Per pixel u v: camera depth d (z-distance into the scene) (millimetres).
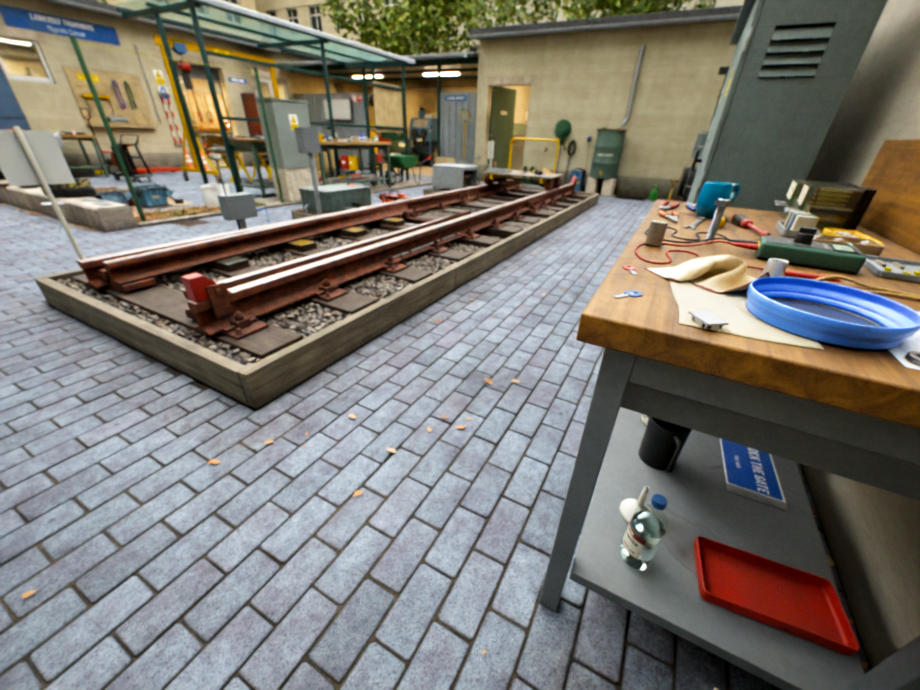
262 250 2990
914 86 1379
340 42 6178
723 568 831
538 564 1009
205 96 12015
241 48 9817
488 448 1377
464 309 2482
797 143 1666
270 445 1348
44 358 1785
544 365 1899
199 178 7982
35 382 1618
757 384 448
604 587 790
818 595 788
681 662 829
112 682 767
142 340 1788
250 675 781
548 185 5579
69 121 7484
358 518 1109
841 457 505
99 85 7705
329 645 832
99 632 837
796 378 425
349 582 951
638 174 7859
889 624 822
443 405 1585
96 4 7222
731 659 701
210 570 962
